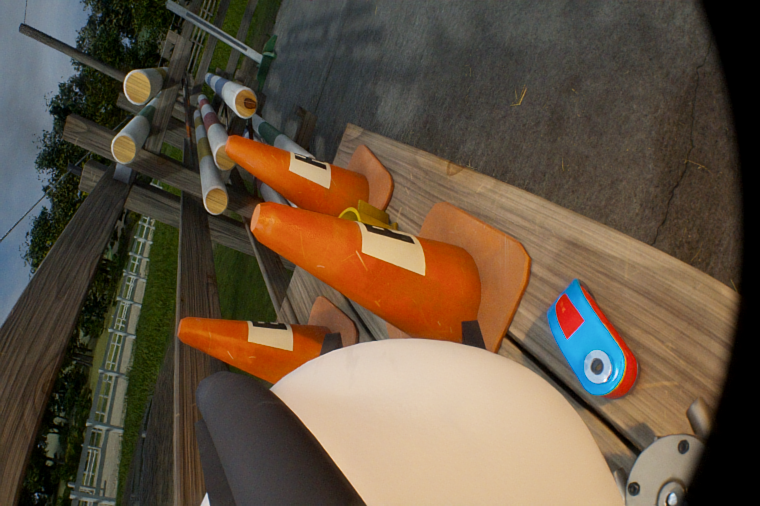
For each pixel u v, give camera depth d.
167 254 10.949
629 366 0.264
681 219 0.734
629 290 0.316
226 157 1.353
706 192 0.692
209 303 1.157
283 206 0.378
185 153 2.875
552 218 0.406
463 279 0.447
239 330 0.643
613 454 0.291
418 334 0.456
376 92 2.169
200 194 1.786
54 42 4.534
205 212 1.896
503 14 1.404
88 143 1.539
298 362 0.669
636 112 0.878
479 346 0.083
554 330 0.318
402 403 0.051
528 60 1.244
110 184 1.562
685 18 0.784
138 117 1.575
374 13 2.483
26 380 0.589
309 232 0.376
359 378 0.057
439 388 0.052
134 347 14.841
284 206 0.379
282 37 4.881
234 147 0.649
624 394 0.277
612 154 0.916
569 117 1.056
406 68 1.944
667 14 0.835
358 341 0.669
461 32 1.611
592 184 0.949
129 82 1.084
